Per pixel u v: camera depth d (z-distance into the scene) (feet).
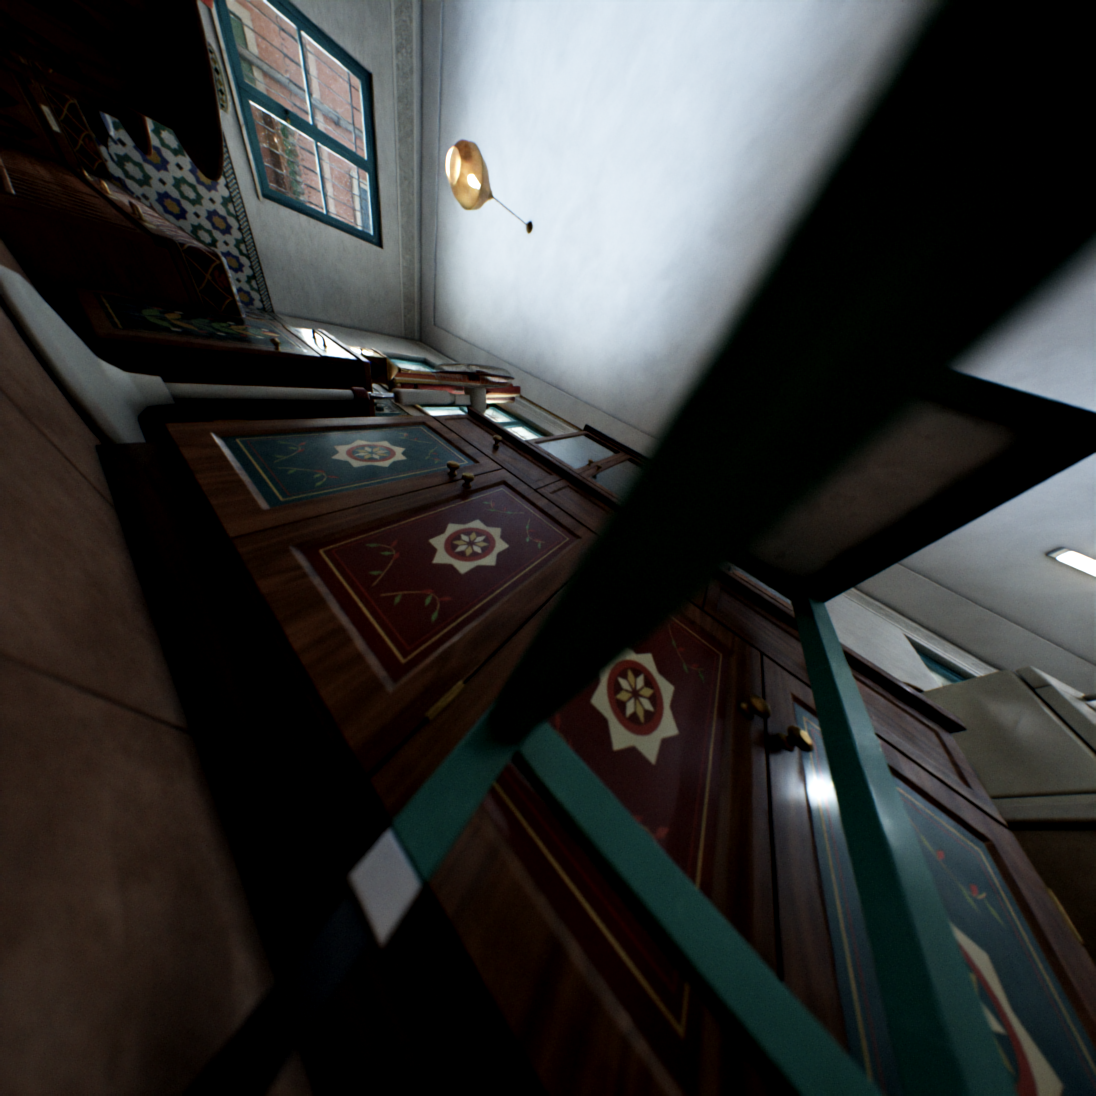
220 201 7.300
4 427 0.811
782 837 1.005
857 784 0.934
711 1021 0.672
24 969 0.291
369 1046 0.574
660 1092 0.581
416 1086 0.559
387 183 9.410
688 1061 0.628
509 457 2.851
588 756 1.027
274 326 3.455
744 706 1.370
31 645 0.506
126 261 2.646
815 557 1.834
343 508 1.565
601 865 0.617
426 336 12.918
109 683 0.631
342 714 0.884
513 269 9.175
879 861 0.777
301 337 3.467
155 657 0.871
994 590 5.498
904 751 1.492
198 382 2.583
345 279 10.018
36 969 0.299
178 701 0.853
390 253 10.544
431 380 6.890
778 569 1.992
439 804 0.568
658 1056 0.621
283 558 1.223
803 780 1.194
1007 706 2.159
